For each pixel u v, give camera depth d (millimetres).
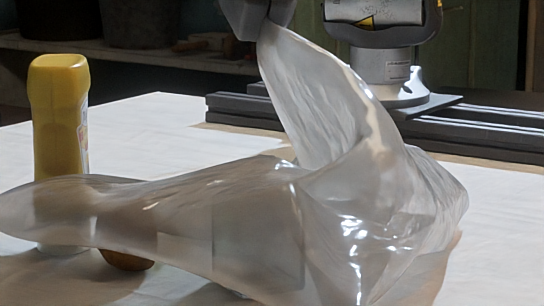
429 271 1050
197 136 1521
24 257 1082
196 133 1536
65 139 1057
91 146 1469
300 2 2535
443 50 3040
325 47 2626
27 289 1006
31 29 3666
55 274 1040
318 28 2597
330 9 1501
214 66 3349
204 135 1526
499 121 1492
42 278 1031
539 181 1327
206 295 993
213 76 3682
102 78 3889
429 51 2986
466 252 1099
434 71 3017
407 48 1505
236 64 3314
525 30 3845
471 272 1048
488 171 1366
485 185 1311
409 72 1517
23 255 1087
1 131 1541
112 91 3877
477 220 1191
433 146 1446
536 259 1082
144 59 3459
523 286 1017
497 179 1334
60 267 1057
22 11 3669
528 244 1121
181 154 1434
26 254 1090
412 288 1010
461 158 1421
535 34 3538
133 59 3478
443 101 1524
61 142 1058
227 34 3569
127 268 1033
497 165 1391
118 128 1561
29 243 1119
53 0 3616
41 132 1055
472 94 2943
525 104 2834
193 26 3688
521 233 1152
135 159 1411
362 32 1493
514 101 2865
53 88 1043
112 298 986
